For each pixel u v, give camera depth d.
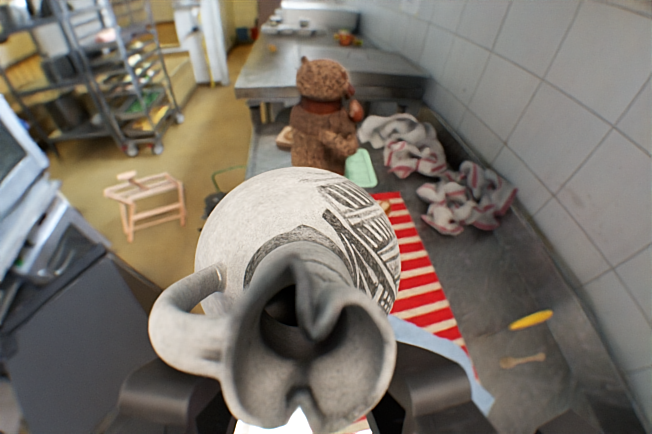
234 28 4.544
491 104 0.621
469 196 0.638
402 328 0.399
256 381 0.056
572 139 0.399
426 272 0.492
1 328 0.359
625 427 0.195
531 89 0.484
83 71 1.286
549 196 0.462
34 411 0.264
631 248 0.284
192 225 1.461
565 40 0.375
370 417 0.069
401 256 0.517
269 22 1.774
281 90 0.811
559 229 0.436
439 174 0.722
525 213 0.532
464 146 0.713
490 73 0.606
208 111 2.537
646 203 0.263
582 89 0.362
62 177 1.542
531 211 0.513
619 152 0.307
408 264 0.504
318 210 0.153
